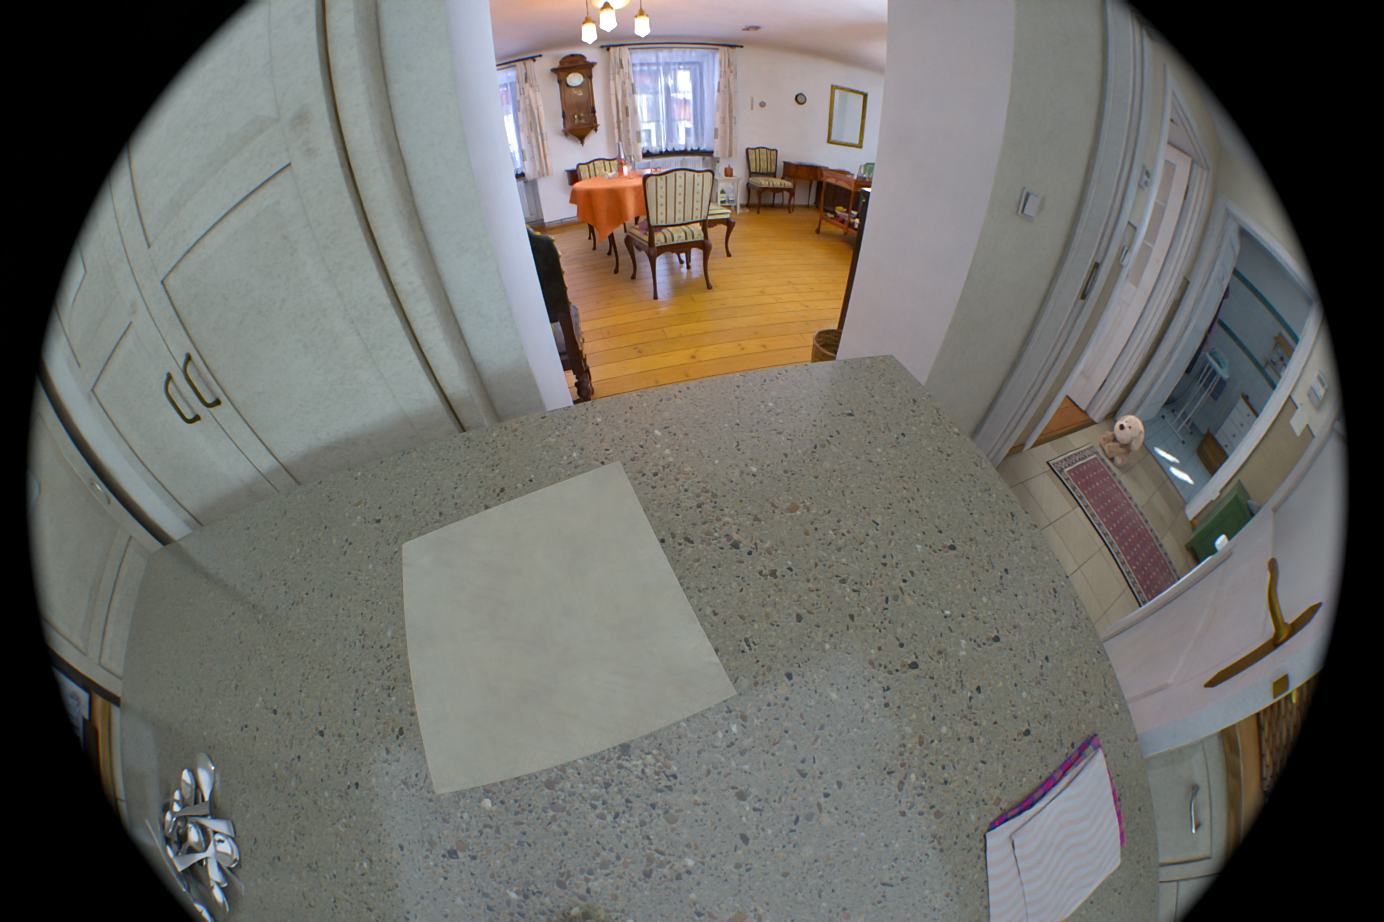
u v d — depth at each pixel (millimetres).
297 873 106
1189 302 824
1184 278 758
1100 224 481
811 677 275
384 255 356
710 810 215
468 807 206
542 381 743
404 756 224
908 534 350
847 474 400
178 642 222
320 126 170
